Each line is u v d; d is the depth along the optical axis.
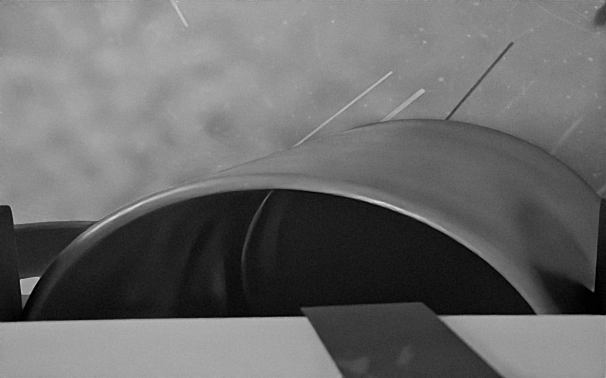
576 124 0.258
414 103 0.266
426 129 0.240
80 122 0.286
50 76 0.286
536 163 0.239
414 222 0.265
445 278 0.265
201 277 0.255
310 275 0.273
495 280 0.263
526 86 0.259
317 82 0.270
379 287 0.270
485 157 0.221
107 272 0.204
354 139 0.219
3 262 0.185
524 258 0.171
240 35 0.273
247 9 0.271
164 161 0.283
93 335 0.121
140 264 0.218
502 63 0.260
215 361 0.111
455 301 0.266
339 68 0.269
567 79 0.257
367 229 0.268
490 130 0.256
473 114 0.263
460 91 0.263
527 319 0.126
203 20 0.274
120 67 0.281
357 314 0.125
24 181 0.292
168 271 0.235
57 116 0.287
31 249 0.259
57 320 0.194
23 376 0.109
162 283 0.234
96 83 0.283
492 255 0.166
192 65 0.277
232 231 0.265
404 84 0.266
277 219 0.273
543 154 0.252
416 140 0.221
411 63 0.265
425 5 0.262
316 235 0.271
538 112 0.260
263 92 0.274
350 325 0.120
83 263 0.187
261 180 0.173
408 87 0.266
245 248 0.277
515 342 0.116
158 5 0.276
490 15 0.259
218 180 0.174
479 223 0.172
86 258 0.186
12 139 0.291
